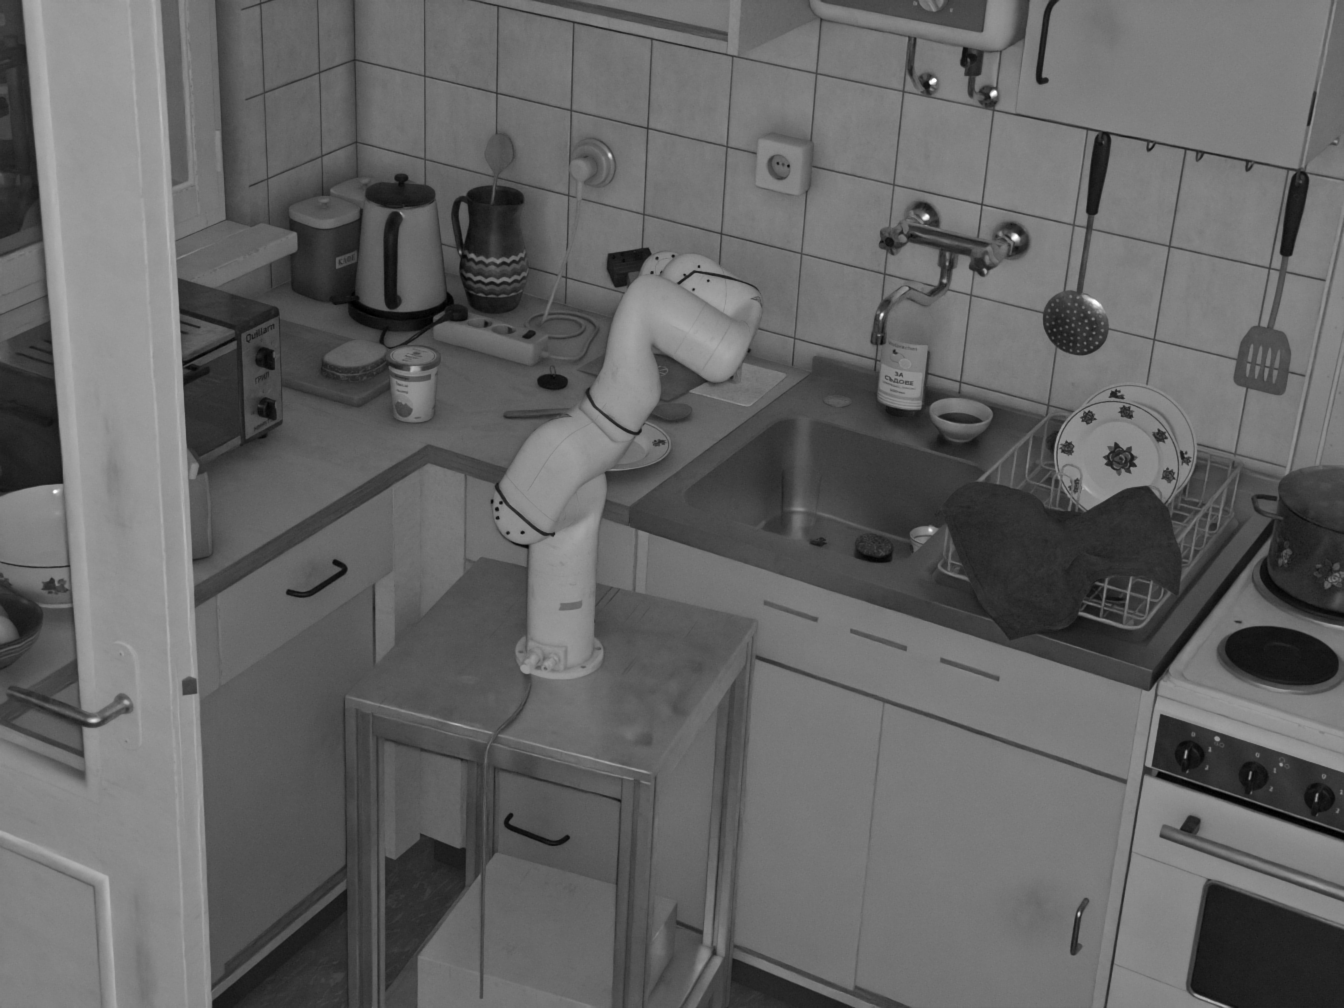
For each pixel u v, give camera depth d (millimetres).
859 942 3532
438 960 3382
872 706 3341
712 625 3343
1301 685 3043
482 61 3955
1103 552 3133
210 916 3457
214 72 3850
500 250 3946
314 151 4060
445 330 3872
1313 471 3291
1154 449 3345
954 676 3240
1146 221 3457
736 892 3580
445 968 3380
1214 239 3415
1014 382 3669
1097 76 3085
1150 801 3132
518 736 3060
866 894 3500
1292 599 3236
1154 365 3538
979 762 3301
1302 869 3054
